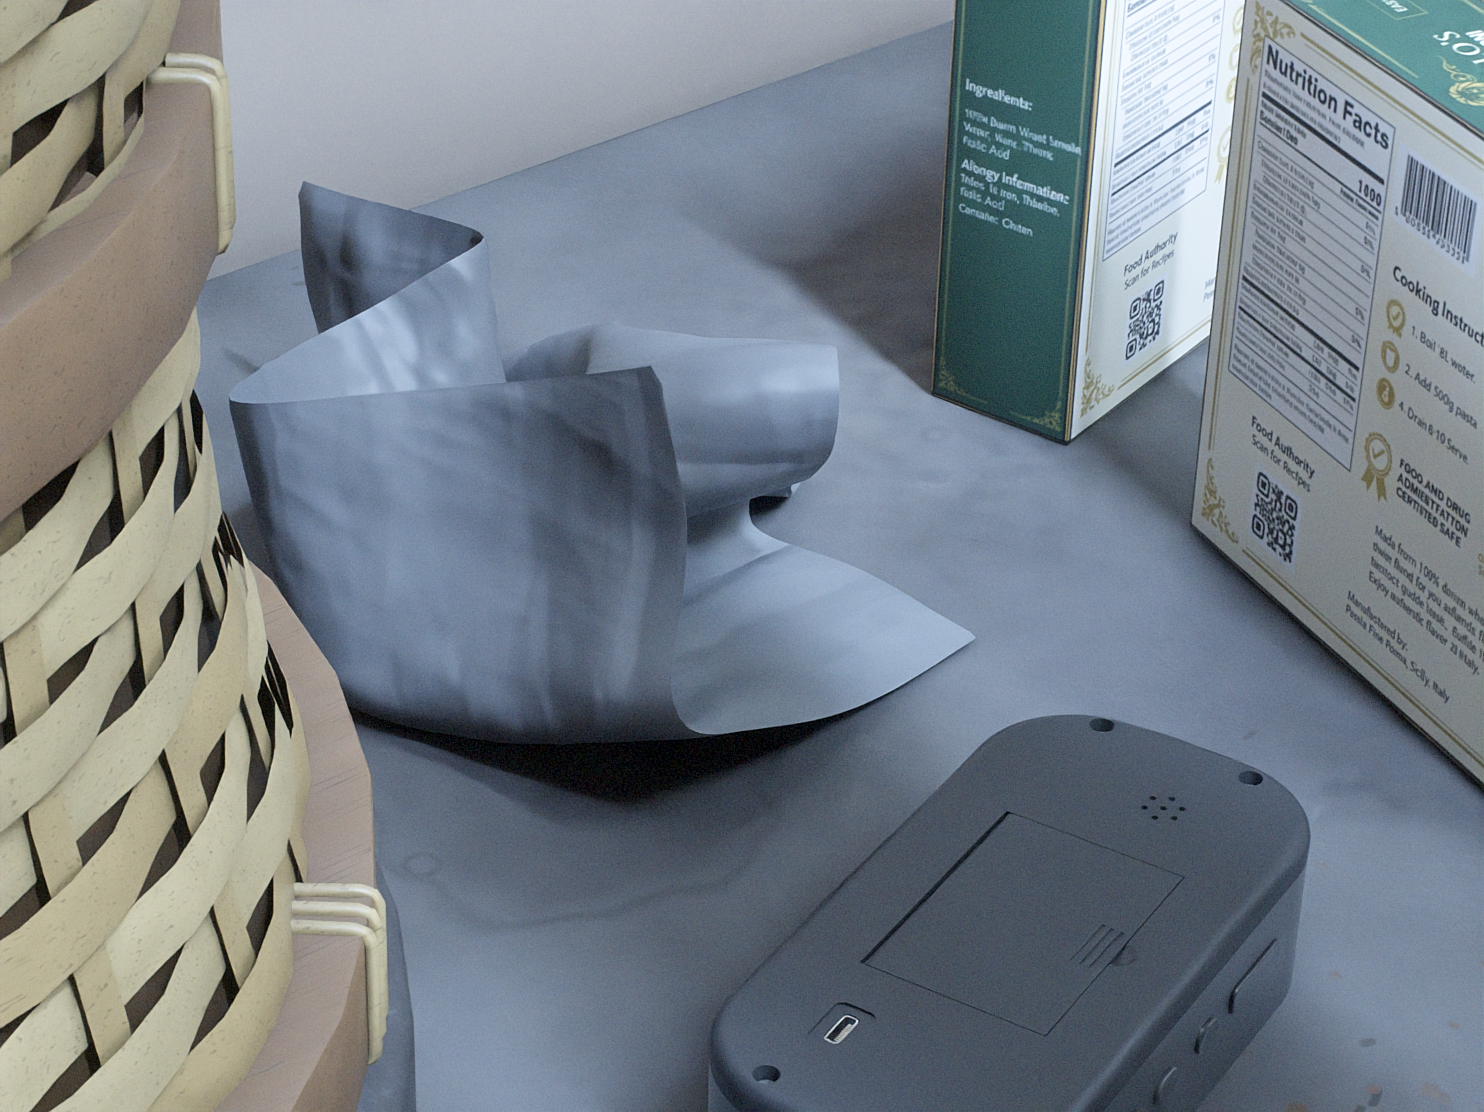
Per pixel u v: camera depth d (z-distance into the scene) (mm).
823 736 750
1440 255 711
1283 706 762
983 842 662
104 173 405
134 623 439
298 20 902
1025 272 832
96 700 426
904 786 736
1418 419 730
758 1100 605
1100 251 827
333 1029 471
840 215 940
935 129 983
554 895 704
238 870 470
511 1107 653
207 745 464
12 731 417
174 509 464
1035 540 814
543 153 975
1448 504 727
